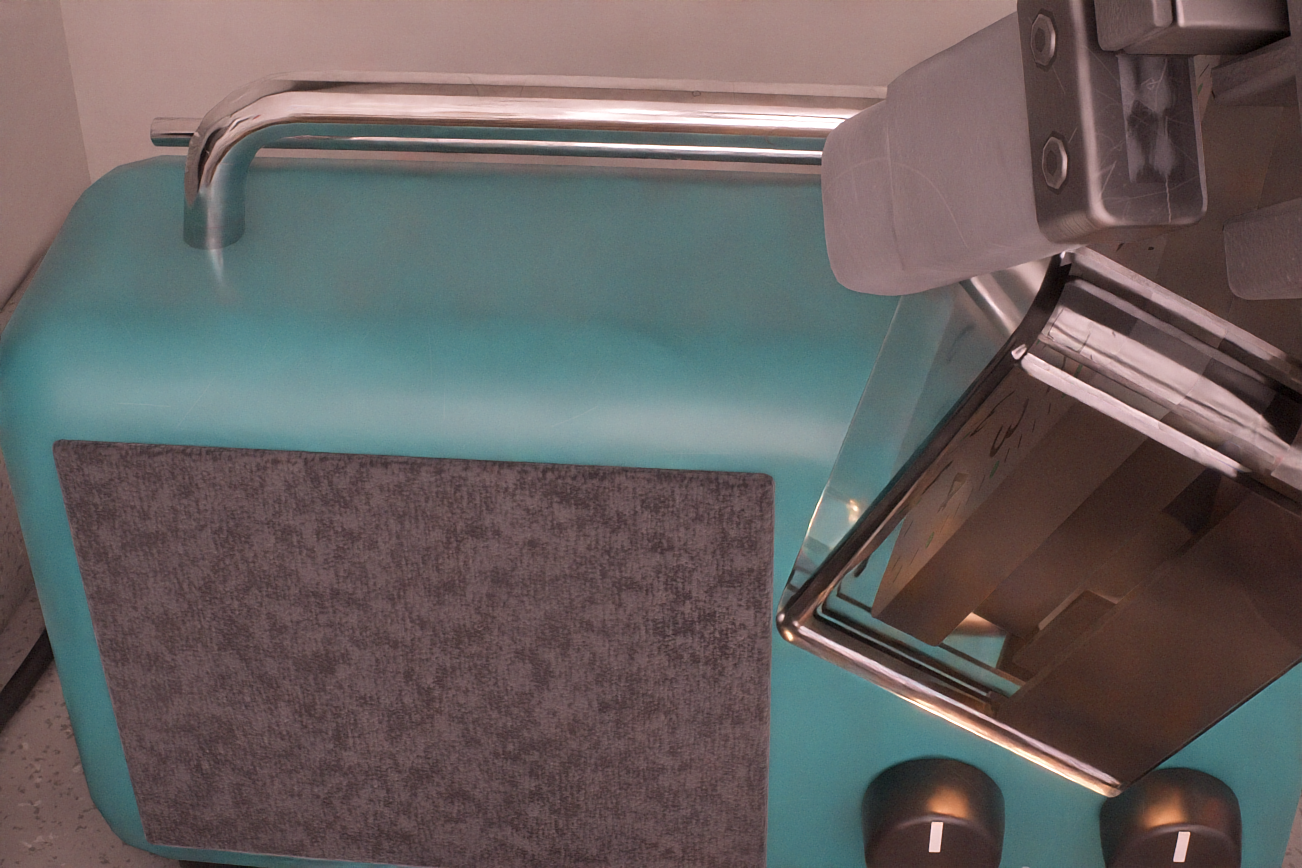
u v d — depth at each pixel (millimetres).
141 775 464
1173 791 429
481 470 404
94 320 413
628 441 401
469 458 406
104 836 519
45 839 518
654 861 464
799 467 400
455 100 405
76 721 467
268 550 421
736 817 453
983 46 192
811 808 452
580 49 577
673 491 402
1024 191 186
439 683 438
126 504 418
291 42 595
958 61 197
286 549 420
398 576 422
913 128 208
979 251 198
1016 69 185
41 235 612
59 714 552
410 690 440
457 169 453
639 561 413
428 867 473
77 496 418
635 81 404
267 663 439
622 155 448
